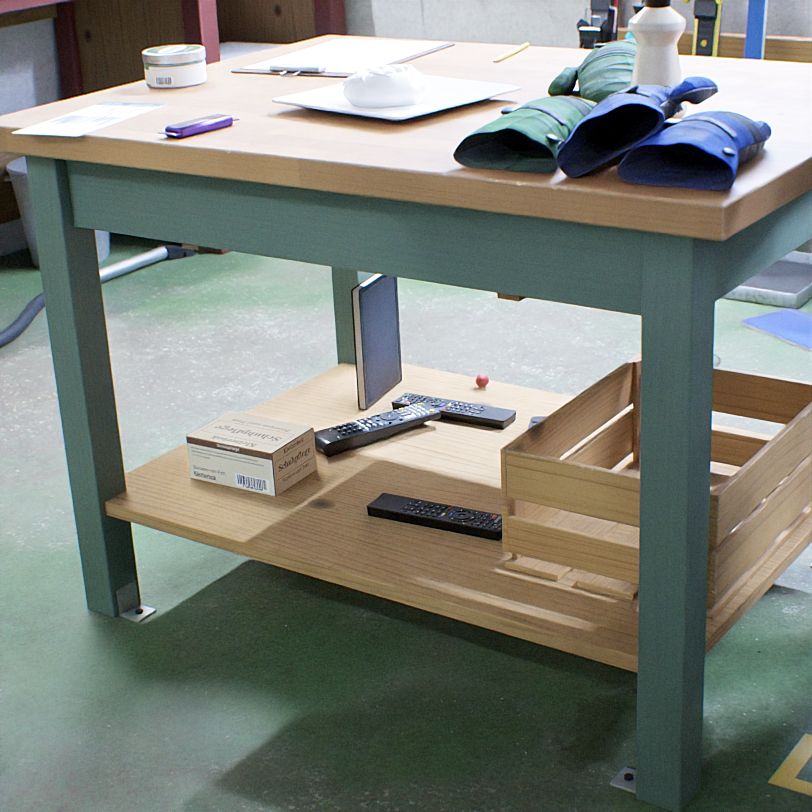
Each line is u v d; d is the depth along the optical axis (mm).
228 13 4662
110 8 4180
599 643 1851
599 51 2078
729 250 1711
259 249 1960
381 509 2191
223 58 4341
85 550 2342
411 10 4380
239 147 1863
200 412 3137
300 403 2629
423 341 3474
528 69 2278
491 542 2113
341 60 2411
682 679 1776
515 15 4193
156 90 2266
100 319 2222
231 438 2317
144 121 2048
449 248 1789
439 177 1690
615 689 2108
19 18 4167
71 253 2152
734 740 1981
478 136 1717
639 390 2275
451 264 1795
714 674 2130
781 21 3772
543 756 1970
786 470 2014
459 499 2245
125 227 2087
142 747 2031
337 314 2777
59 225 2133
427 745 2006
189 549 2565
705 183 1580
